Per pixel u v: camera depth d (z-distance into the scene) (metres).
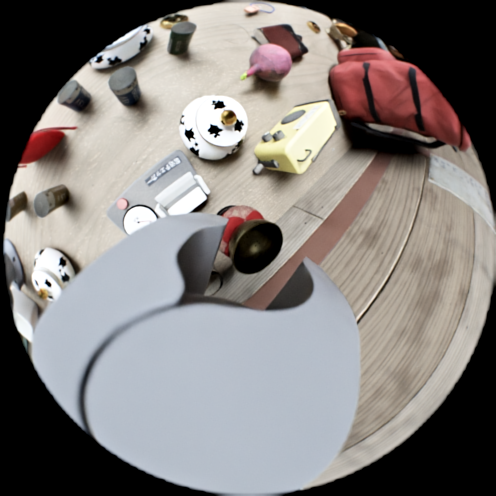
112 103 0.070
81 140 0.070
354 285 0.194
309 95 0.197
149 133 0.130
